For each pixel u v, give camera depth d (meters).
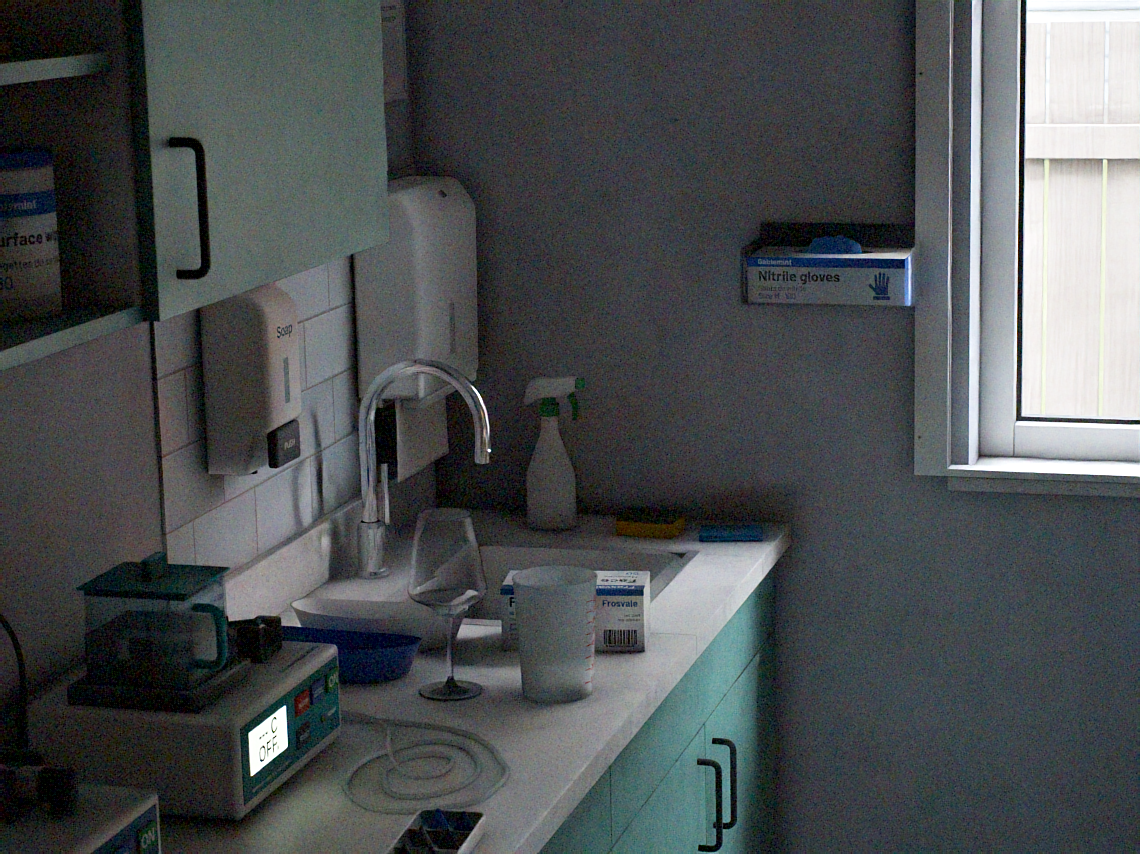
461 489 4.052
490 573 3.802
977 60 3.748
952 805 3.917
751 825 3.805
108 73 2.295
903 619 3.881
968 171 3.717
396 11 3.846
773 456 3.890
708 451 3.919
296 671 2.756
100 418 2.946
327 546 3.605
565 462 3.876
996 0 3.783
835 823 3.980
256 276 2.556
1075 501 3.767
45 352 2.168
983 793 3.899
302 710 2.751
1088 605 3.793
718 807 3.435
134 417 3.033
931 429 3.775
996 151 3.828
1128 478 3.704
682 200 3.851
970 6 3.669
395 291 3.685
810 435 3.866
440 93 3.930
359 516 3.726
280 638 2.802
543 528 3.891
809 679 3.945
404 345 3.697
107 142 2.309
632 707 2.984
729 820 3.650
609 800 2.985
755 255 3.713
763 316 3.851
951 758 3.903
